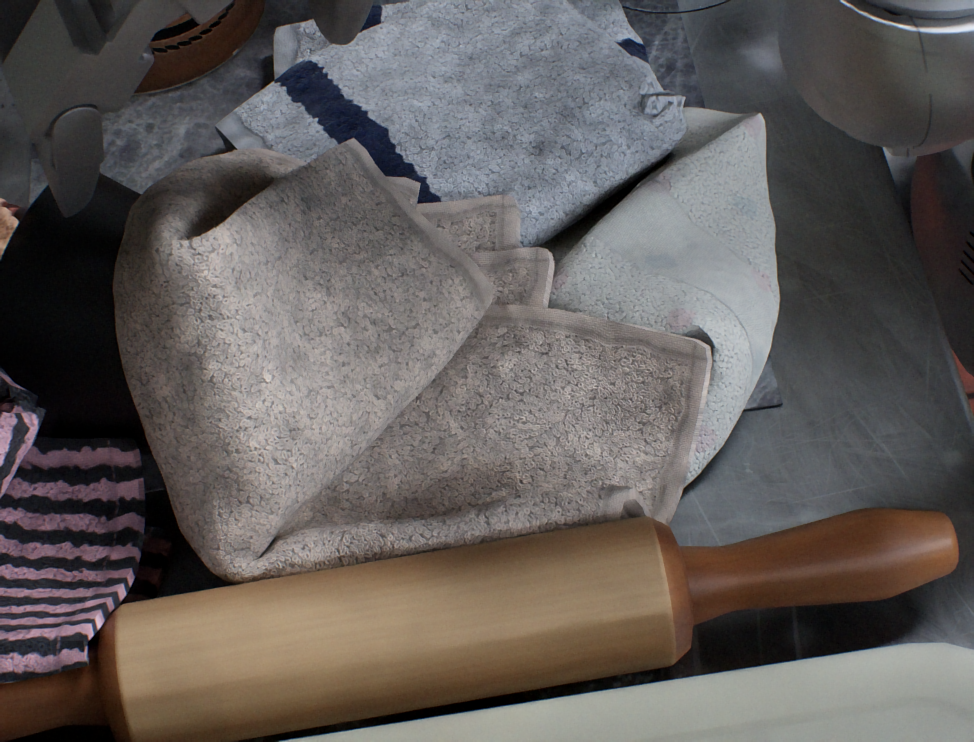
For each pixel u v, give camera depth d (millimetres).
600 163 687
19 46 560
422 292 638
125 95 560
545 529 602
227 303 569
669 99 695
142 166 755
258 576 598
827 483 642
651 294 646
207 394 576
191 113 771
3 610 593
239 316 572
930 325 680
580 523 602
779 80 761
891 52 470
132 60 549
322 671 570
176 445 592
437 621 571
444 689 577
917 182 916
